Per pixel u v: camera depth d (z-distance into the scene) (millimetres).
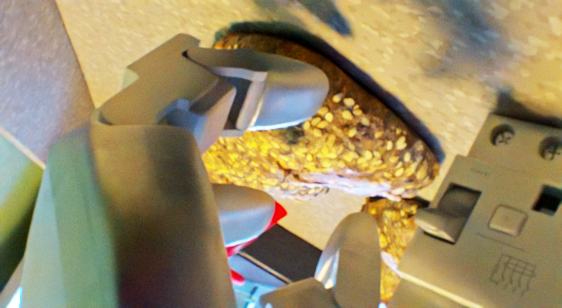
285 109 252
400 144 305
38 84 521
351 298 213
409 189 330
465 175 250
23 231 904
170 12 357
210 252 172
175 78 219
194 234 172
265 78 243
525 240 228
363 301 213
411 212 417
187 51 233
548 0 187
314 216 669
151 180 177
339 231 243
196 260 169
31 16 427
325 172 319
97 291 159
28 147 596
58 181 183
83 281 163
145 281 161
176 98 210
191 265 167
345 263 224
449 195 250
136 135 187
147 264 162
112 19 425
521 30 206
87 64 588
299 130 299
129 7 386
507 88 242
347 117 293
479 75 244
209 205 181
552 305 215
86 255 165
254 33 304
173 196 176
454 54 240
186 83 219
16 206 785
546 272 220
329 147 301
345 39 275
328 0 253
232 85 231
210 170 446
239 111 248
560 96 228
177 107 213
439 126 305
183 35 241
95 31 473
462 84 257
